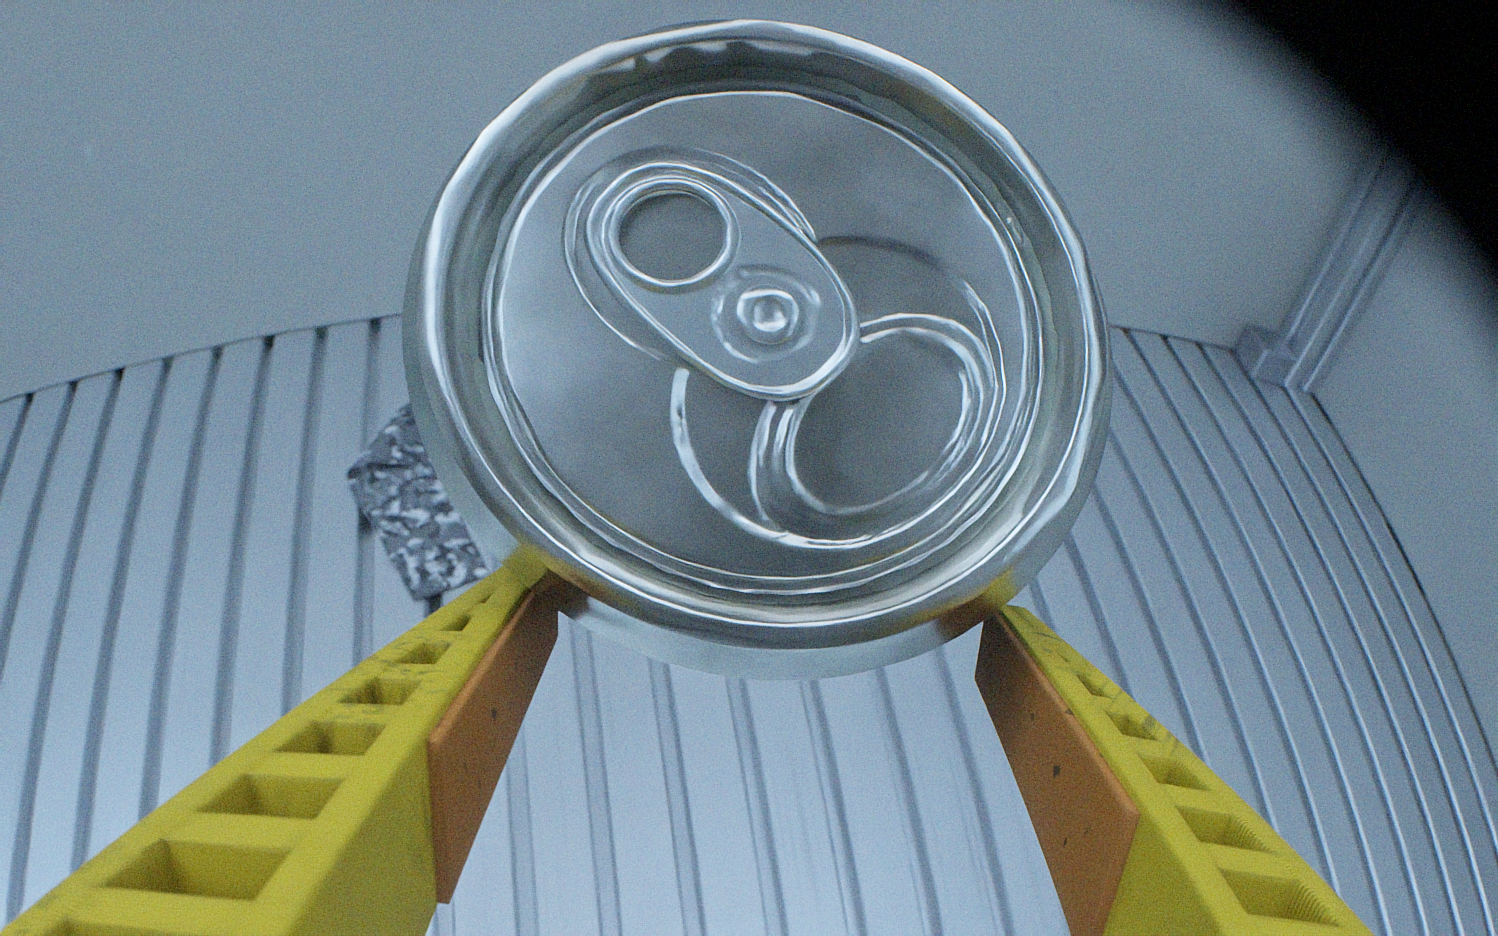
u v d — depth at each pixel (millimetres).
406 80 460
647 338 77
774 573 83
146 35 394
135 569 588
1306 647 532
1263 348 584
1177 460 584
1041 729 84
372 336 660
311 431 631
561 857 511
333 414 619
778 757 522
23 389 655
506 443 83
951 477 77
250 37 412
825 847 506
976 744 519
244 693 553
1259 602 544
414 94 471
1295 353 582
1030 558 82
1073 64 409
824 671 92
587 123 70
